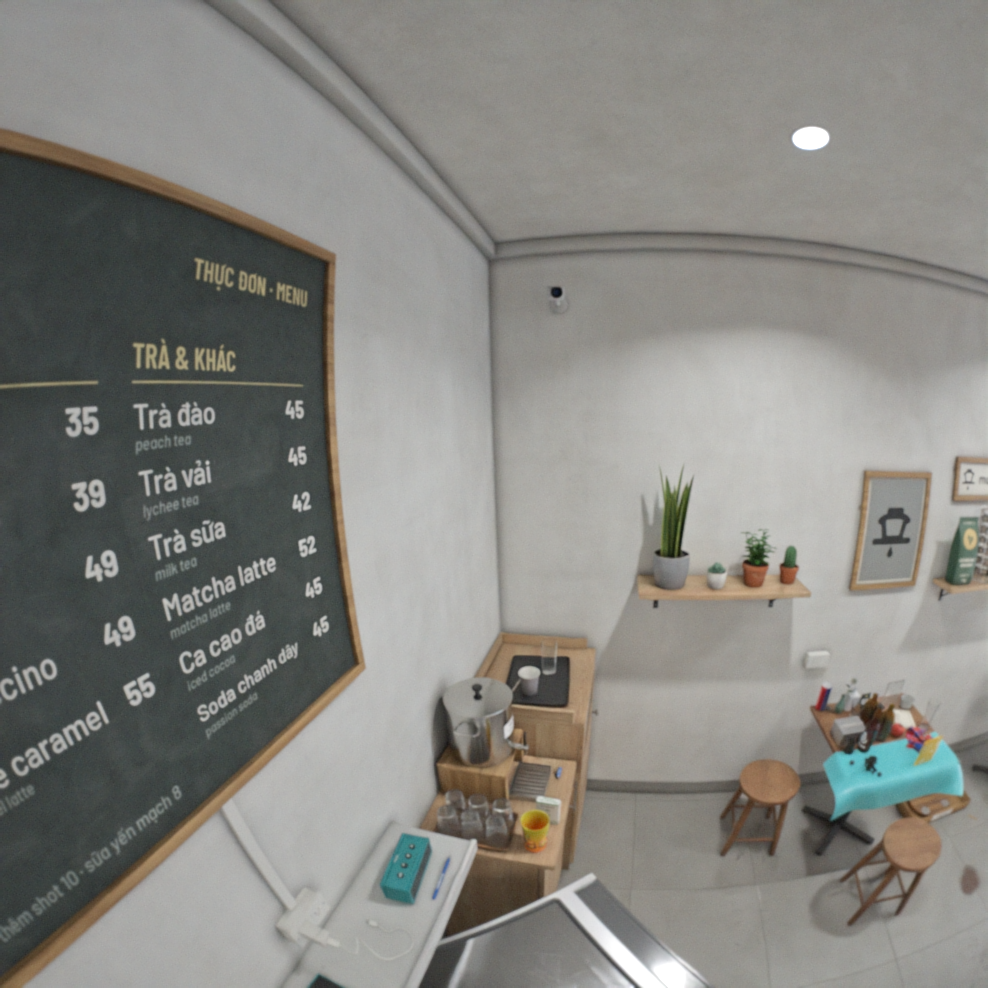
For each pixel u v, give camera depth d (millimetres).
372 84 640
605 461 1778
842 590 1606
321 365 726
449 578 1389
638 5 426
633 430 1731
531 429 1827
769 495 1637
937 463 1399
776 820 1455
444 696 1237
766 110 663
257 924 404
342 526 789
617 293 1652
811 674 1692
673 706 1879
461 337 1464
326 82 551
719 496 1689
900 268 1272
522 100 750
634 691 1911
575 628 1926
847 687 1652
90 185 241
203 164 397
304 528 695
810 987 611
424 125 827
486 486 1781
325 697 702
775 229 1329
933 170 623
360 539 891
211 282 459
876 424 1465
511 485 1886
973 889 591
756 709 1783
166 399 416
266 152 506
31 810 159
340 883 654
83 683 278
